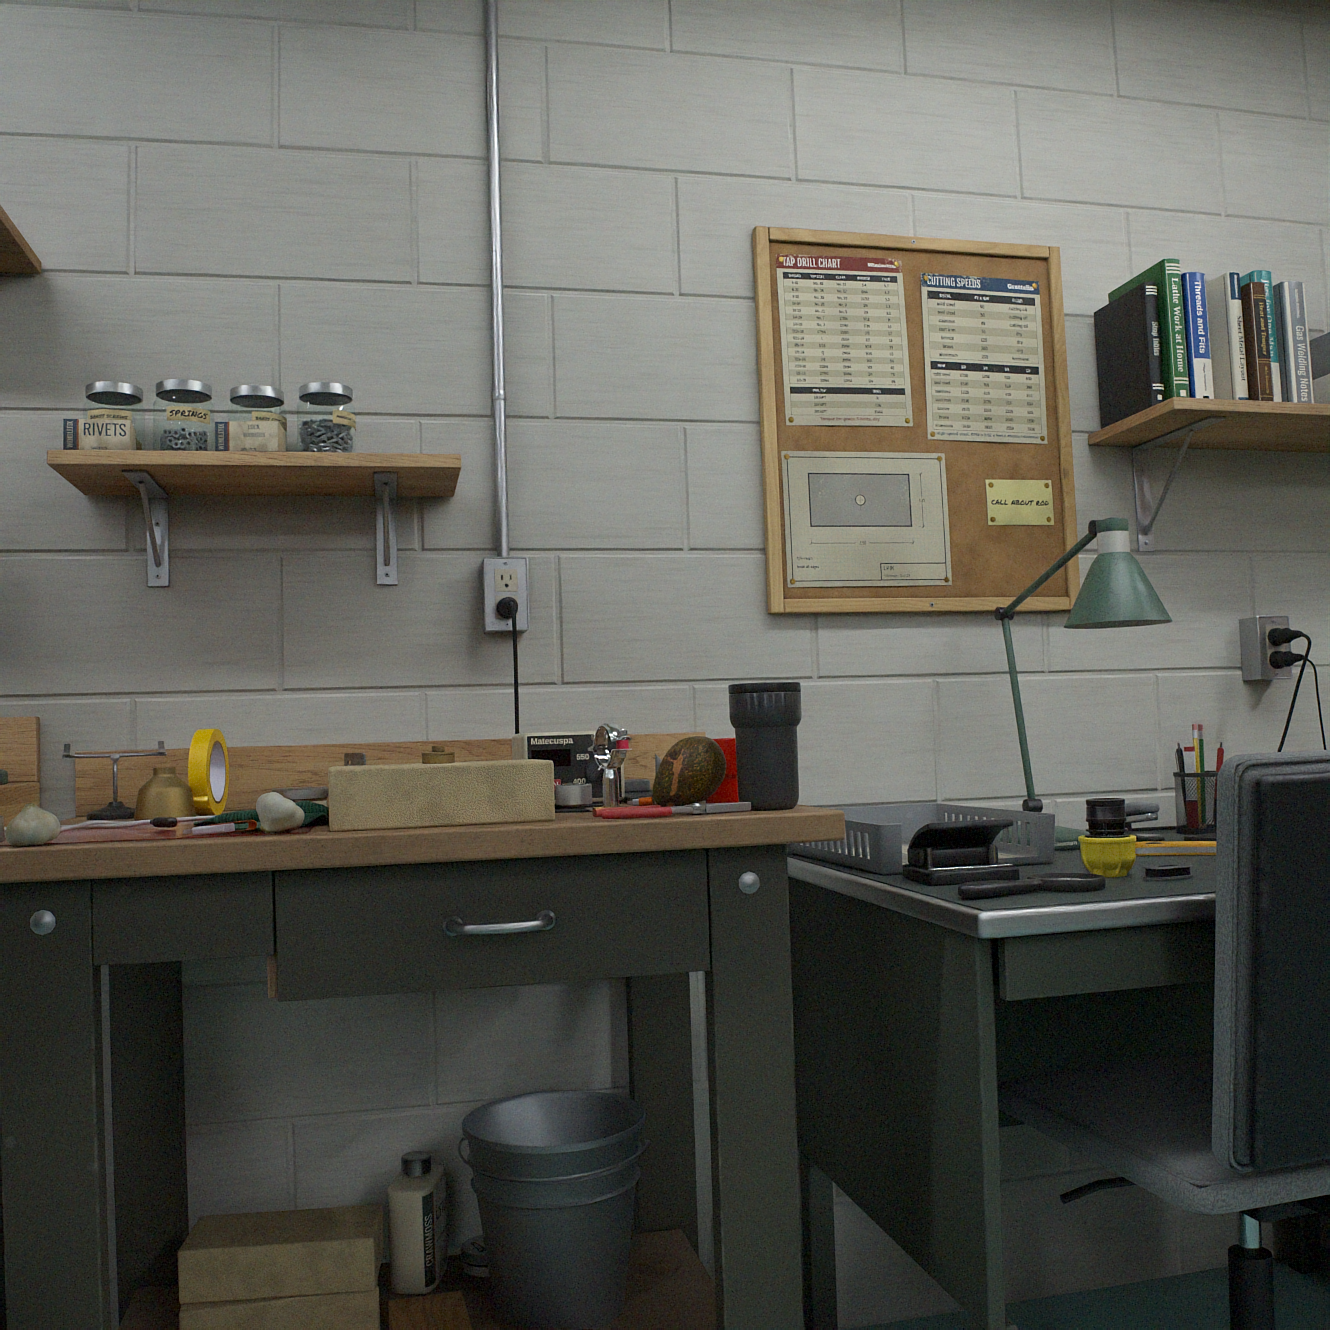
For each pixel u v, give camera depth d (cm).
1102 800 144.7
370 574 179.9
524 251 187.9
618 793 142.8
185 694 173.6
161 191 176.7
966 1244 130.3
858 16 202.8
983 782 198.9
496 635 183.3
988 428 201.3
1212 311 199.1
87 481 162.9
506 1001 180.3
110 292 174.3
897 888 143.8
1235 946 121.8
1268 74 220.3
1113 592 158.8
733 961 131.8
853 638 195.6
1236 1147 122.6
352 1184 173.9
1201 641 209.4
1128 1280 199.3
